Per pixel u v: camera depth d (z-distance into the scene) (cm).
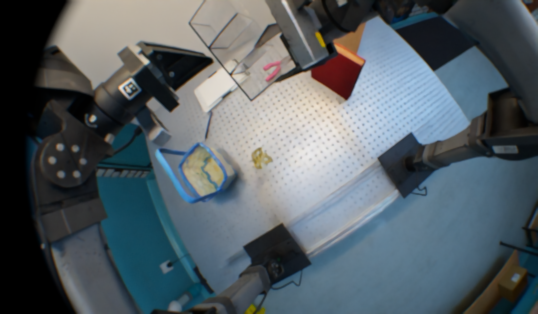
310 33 12.4
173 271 89.4
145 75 9.9
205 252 48.1
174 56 13.7
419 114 56.5
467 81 144.3
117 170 78.9
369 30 63.0
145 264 70.6
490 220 119.4
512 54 6.4
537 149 9.3
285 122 55.7
